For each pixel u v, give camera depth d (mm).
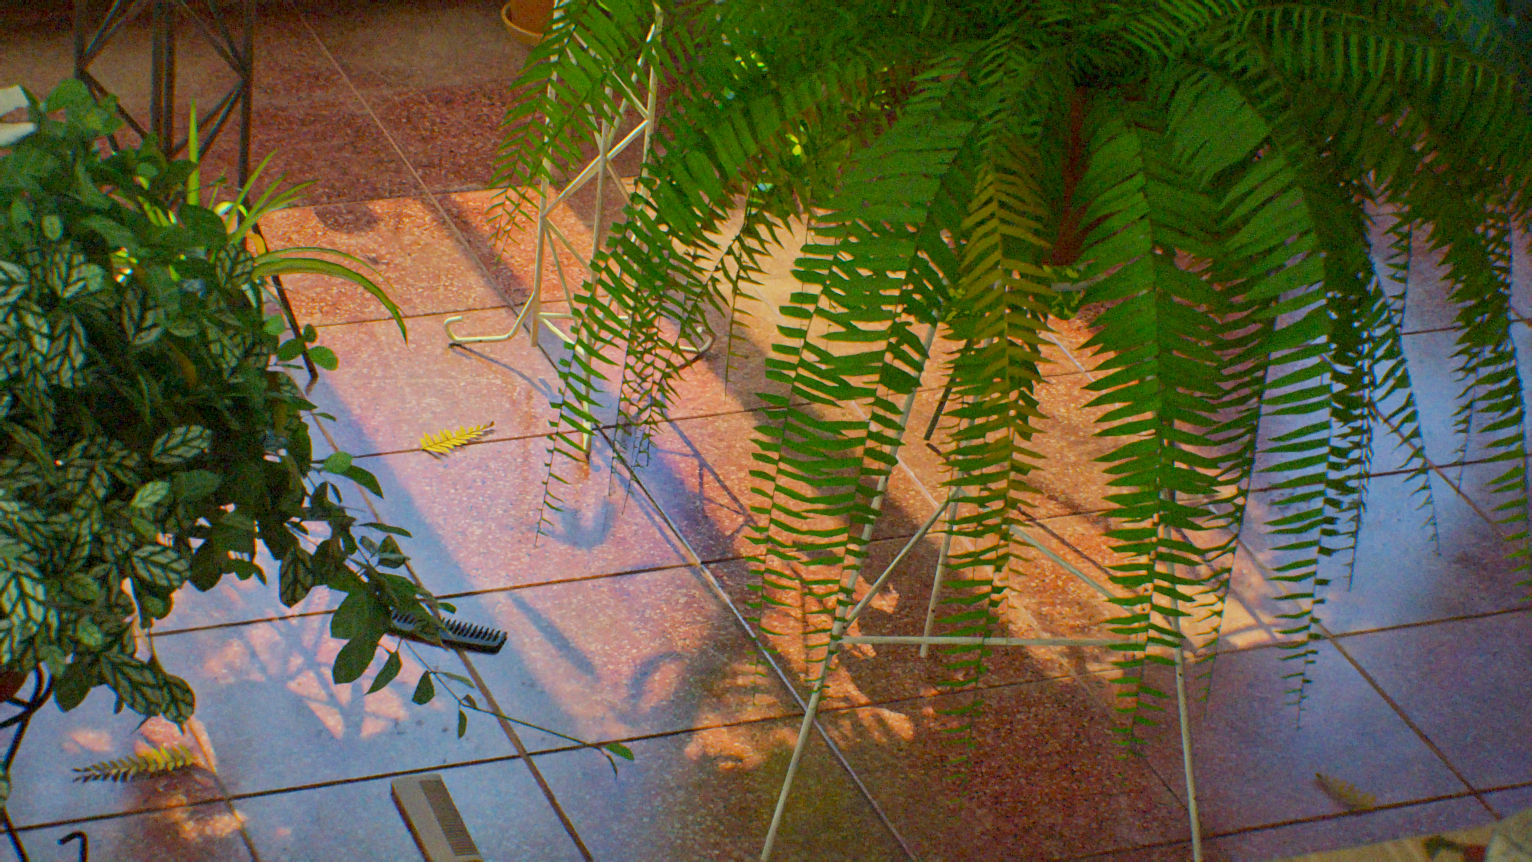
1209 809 4239
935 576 4587
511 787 4162
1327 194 3604
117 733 4182
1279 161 3570
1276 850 4187
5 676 3682
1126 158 3634
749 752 4254
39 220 3550
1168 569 4021
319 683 4293
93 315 3560
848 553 3561
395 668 3772
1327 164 3885
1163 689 4428
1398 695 4460
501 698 4299
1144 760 4310
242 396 3675
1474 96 3815
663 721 4289
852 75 3760
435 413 4800
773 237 3779
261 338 3737
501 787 4160
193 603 4403
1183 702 4078
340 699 4271
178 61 5557
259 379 3630
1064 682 4423
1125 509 3606
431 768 4179
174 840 4033
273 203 4277
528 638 4403
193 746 4174
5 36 5576
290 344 3722
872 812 4181
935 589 4368
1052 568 4624
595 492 4678
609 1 4012
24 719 3697
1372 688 4468
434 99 5526
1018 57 3562
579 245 5198
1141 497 3593
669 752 4241
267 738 4198
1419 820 4256
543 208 4812
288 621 4390
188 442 3587
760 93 3762
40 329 3474
